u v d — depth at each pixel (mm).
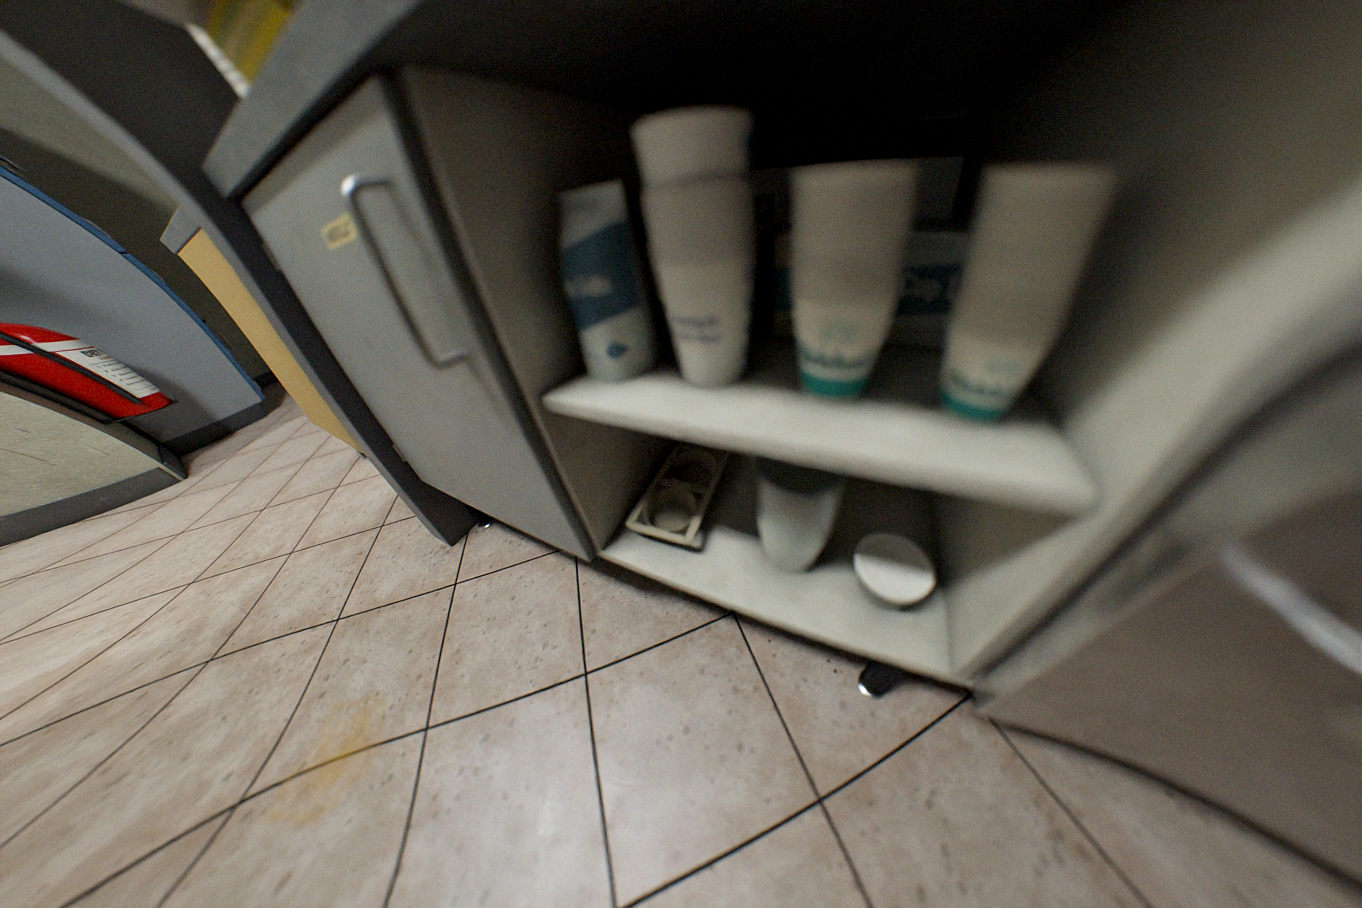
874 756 431
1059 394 246
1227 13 140
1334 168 104
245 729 483
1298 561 120
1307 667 143
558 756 462
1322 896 311
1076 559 201
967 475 216
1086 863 318
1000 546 299
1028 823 345
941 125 594
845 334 255
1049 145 278
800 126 659
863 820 374
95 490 1033
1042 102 289
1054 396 252
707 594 454
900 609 406
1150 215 165
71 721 530
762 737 469
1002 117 390
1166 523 155
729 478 640
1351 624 126
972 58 295
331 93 210
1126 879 311
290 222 355
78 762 484
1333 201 102
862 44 271
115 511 1051
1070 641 206
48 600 756
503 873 351
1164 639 167
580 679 558
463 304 290
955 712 458
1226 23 139
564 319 390
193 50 355
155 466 1126
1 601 776
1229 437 131
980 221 196
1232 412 126
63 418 984
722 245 263
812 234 229
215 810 412
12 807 461
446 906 331
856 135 663
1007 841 336
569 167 356
